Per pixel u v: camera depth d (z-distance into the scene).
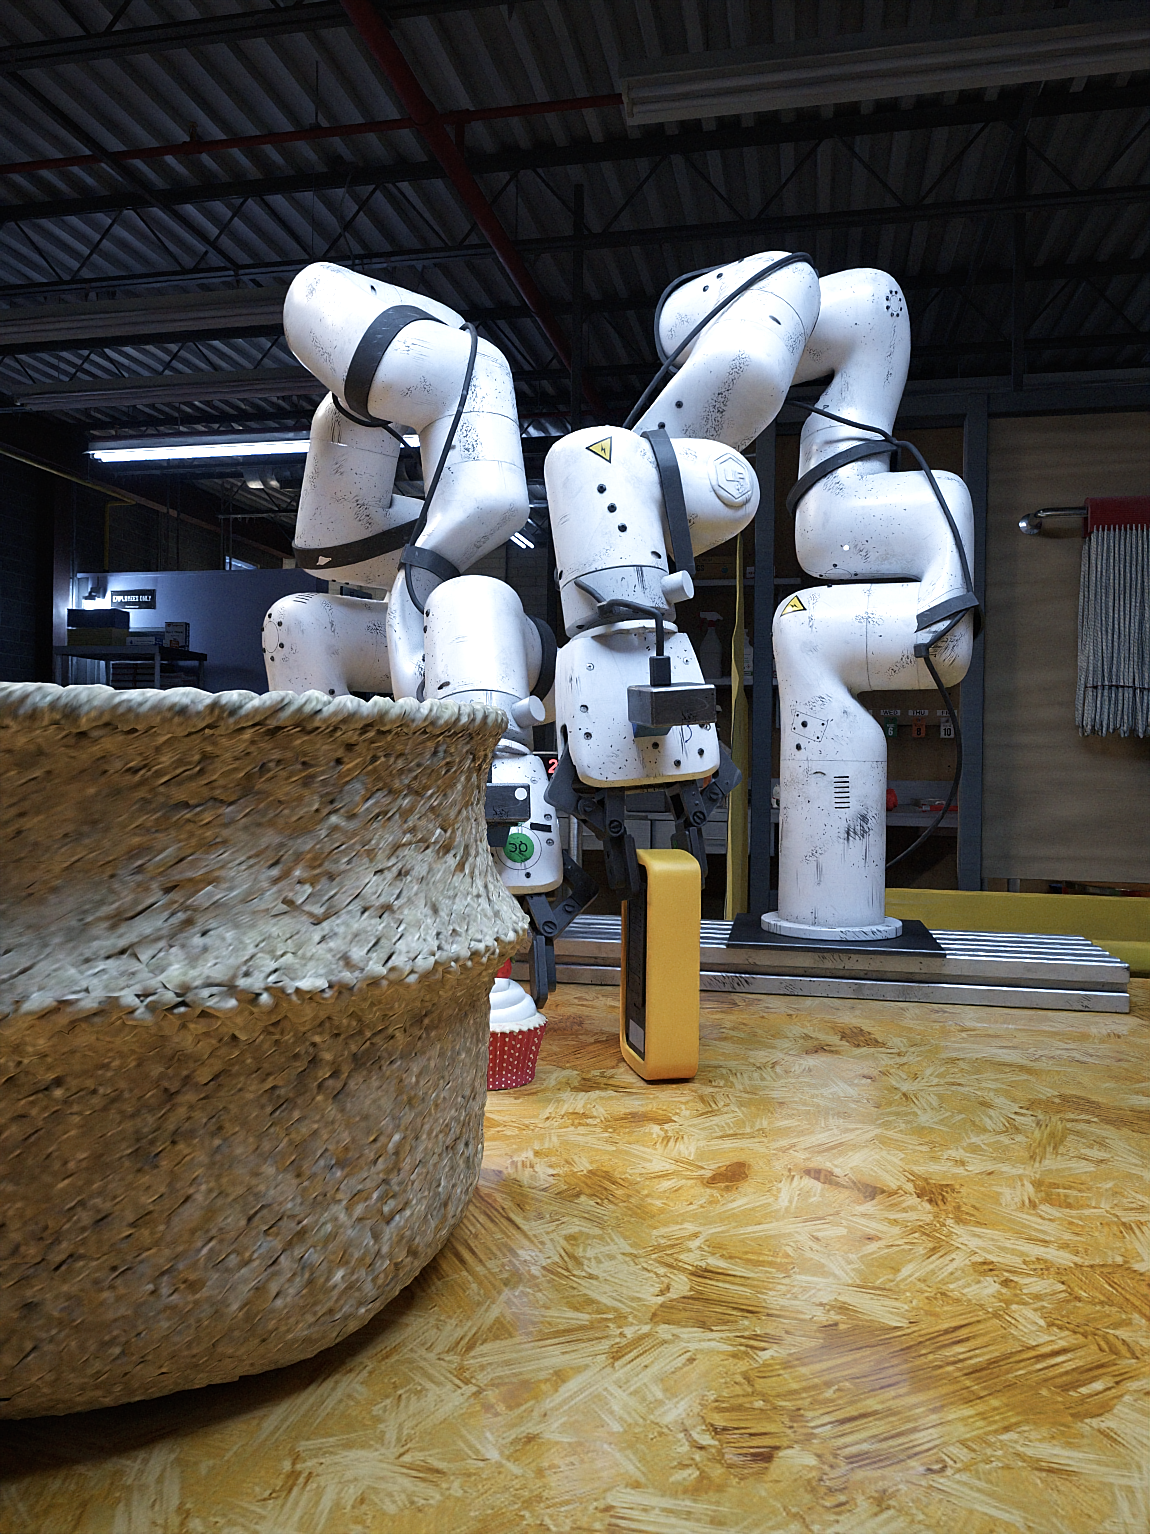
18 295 5.098
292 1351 0.335
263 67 4.052
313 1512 0.287
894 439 0.996
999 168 4.642
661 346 0.958
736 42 3.820
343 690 1.053
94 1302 0.300
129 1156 0.302
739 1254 0.440
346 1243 0.343
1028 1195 0.505
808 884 0.955
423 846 0.375
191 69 4.070
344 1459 0.309
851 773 0.946
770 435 2.266
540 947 0.689
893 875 4.451
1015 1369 0.360
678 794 0.730
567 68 3.978
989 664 2.214
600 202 5.002
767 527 2.268
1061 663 2.185
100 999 0.289
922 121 4.225
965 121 4.195
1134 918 2.074
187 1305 0.310
